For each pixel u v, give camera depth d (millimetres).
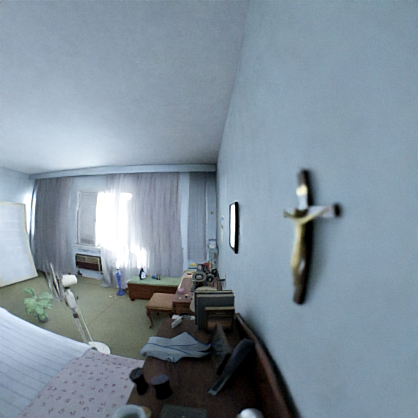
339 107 155
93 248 2813
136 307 1890
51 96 781
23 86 564
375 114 105
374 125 112
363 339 86
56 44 355
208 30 446
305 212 251
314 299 203
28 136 1273
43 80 589
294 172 311
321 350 133
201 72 798
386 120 95
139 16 321
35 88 632
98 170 2792
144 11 296
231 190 1174
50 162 2265
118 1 218
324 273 198
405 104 68
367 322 95
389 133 97
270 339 303
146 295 2082
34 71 481
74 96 865
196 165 2807
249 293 577
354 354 83
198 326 570
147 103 1128
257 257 535
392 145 98
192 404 160
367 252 131
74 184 2998
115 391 265
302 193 259
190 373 288
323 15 83
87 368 366
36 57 386
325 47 121
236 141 941
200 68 759
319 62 150
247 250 678
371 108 107
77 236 2893
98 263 2713
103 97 961
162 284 2102
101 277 2749
